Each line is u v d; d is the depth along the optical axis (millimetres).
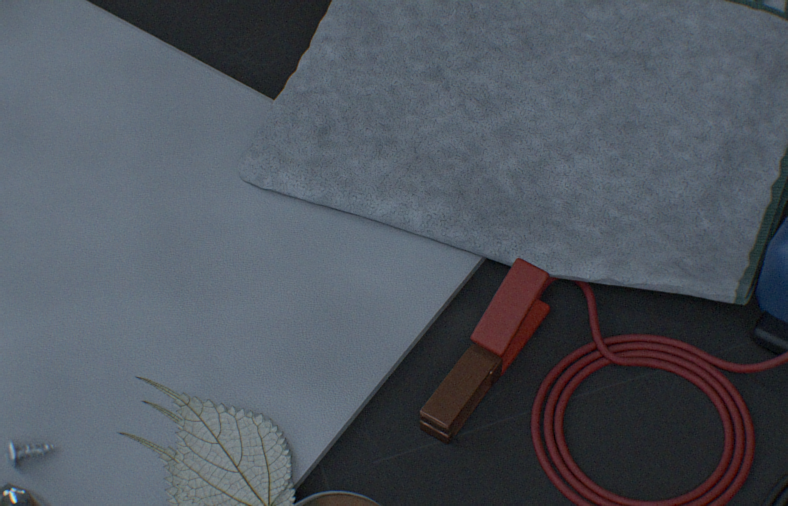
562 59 713
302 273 655
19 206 675
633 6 730
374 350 634
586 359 632
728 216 668
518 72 709
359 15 728
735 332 643
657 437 616
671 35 720
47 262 659
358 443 616
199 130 698
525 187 672
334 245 663
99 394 624
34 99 708
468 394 612
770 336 628
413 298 648
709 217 665
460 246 655
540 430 618
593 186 673
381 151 679
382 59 713
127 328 641
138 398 623
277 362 631
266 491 596
